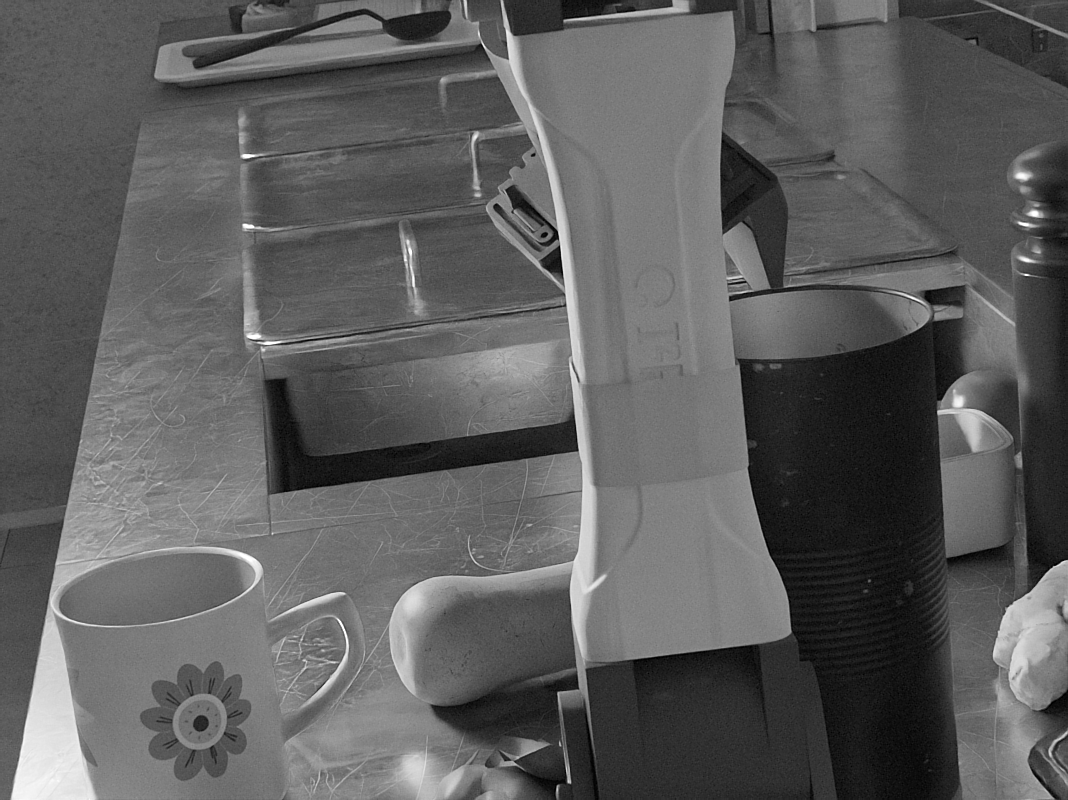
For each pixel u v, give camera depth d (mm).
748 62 2651
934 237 1799
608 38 704
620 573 736
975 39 3639
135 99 3954
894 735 912
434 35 3024
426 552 1288
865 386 871
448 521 1331
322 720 1094
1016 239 1788
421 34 3013
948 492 1179
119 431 1563
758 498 885
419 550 1292
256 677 987
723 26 707
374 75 2843
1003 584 1160
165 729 967
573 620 784
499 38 1004
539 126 717
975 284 1722
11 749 3232
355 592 1242
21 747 1102
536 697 1093
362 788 1022
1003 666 1064
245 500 1402
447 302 1786
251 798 990
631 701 741
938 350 1850
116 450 1524
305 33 3152
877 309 946
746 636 742
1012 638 1055
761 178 1080
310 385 1756
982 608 1135
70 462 4112
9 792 3104
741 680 751
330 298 1835
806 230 1880
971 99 2316
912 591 902
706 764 746
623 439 728
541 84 707
